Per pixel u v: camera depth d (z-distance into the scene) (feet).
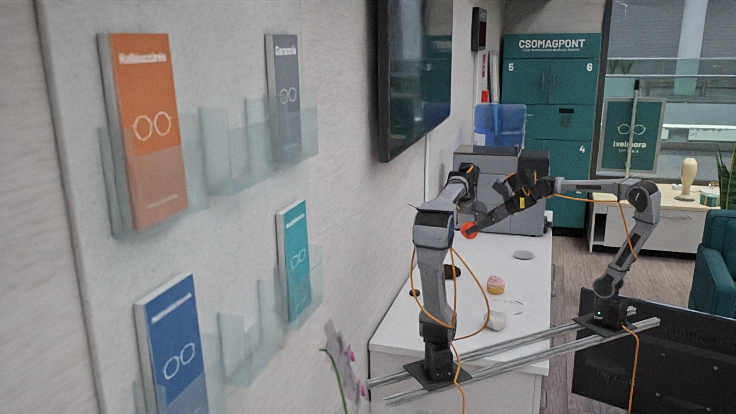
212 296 2.822
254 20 3.026
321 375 4.485
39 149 1.856
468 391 5.463
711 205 15.066
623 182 5.235
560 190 5.663
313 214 4.101
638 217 5.182
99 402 2.175
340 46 4.383
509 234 8.589
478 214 5.632
